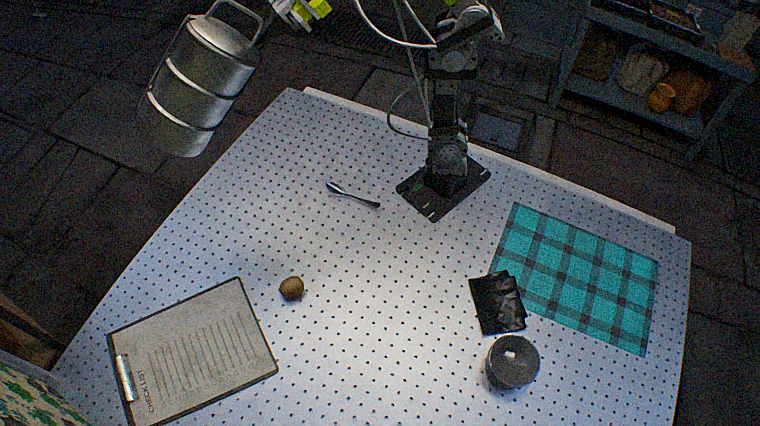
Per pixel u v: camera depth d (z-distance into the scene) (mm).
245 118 2183
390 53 2524
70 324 1501
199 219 942
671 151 2122
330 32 2660
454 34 635
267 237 918
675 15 1661
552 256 899
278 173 1022
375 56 2503
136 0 3066
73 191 1899
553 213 966
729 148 2183
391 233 929
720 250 1747
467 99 2290
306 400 724
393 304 835
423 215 957
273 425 696
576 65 2152
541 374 752
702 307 1580
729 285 1637
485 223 947
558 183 1022
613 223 952
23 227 1766
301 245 909
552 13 2923
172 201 1868
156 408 694
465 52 667
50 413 551
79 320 1514
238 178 1012
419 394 734
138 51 2594
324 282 860
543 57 2572
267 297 838
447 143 853
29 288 1579
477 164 1034
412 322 814
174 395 711
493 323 800
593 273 874
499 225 945
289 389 735
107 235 1756
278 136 1094
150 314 802
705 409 1324
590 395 724
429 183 983
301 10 548
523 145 2099
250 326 797
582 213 967
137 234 1763
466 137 857
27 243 1715
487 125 2173
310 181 1009
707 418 1304
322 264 883
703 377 1400
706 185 1987
